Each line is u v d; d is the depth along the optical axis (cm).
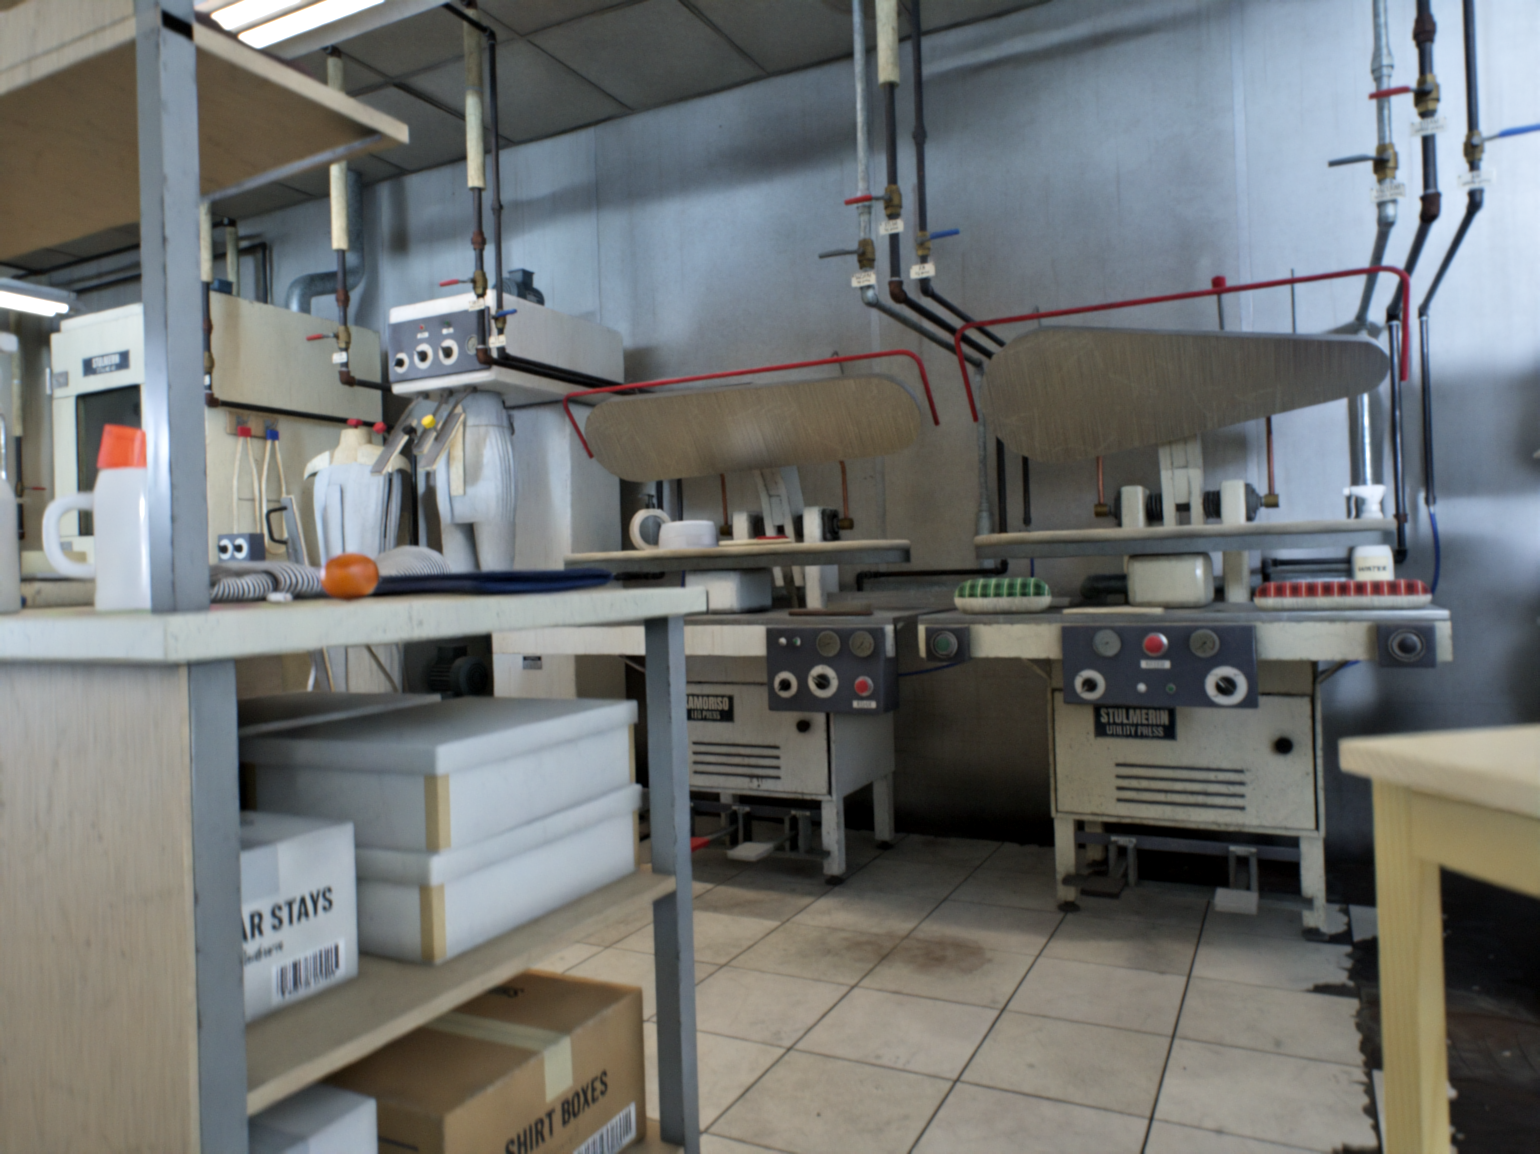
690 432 336.0
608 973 244.9
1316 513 317.9
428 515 479.5
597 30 360.0
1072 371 278.6
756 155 402.7
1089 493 347.8
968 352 365.9
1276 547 242.1
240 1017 82.8
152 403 80.1
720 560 304.3
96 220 119.9
